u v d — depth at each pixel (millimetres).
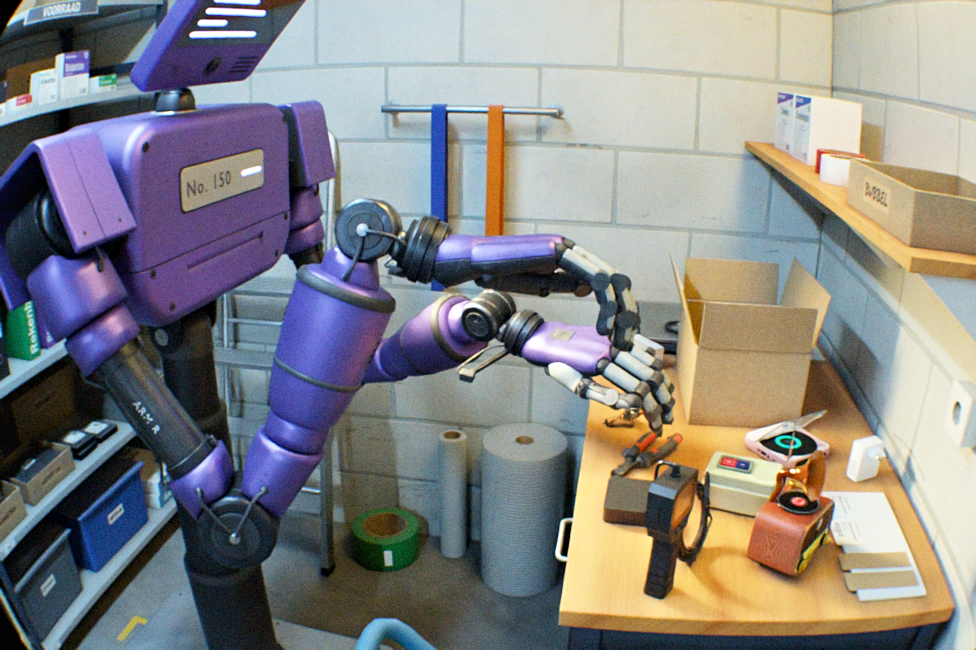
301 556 2503
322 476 2347
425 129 2215
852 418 1570
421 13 2107
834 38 1918
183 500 1002
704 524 1142
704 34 2001
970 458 1016
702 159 2114
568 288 1092
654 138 2119
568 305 2316
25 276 910
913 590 974
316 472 2657
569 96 2120
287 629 1757
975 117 1020
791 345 1465
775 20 1951
